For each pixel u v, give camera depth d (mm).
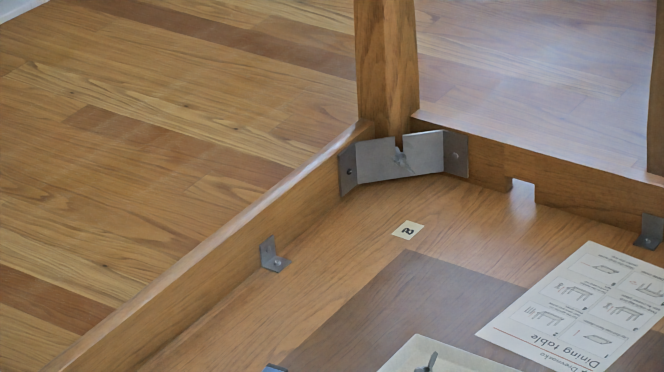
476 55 2282
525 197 1924
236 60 2311
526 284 1776
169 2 2487
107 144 2131
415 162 1954
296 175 1861
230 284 1789
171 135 2141
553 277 1782
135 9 2473
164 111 2197
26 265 1903
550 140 2074
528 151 1881
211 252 1742
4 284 1873
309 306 1765
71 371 1595
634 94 2162
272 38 2363
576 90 2180
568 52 2273
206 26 2409
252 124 2154
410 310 1748
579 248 1827
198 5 2472
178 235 1938
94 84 2275
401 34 1899
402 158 1938
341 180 1922
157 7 2474
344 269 1820
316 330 1728
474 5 2416
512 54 2278
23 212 2002
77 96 2248
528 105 2153
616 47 2277
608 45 2284
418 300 1762
